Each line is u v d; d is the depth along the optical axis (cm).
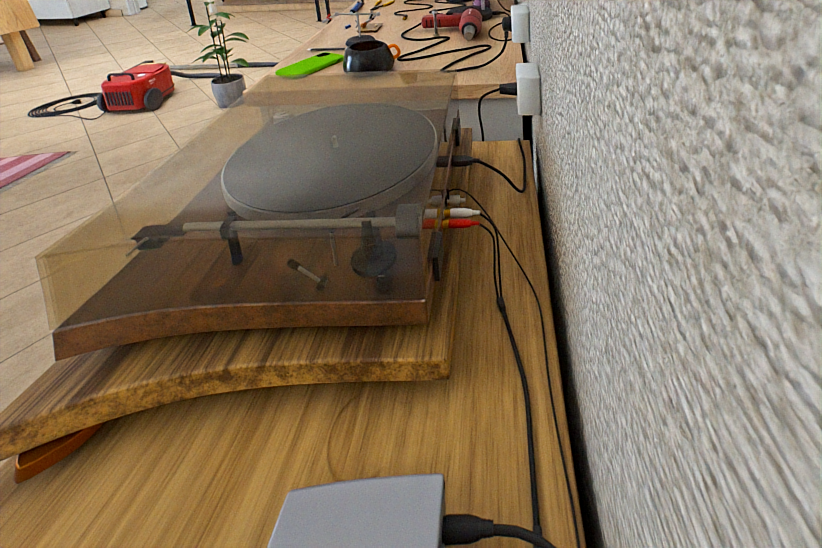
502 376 50.3
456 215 61.5
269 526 42.4
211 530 43.2
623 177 25.9
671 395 19.7
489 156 90.3
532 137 110.0
